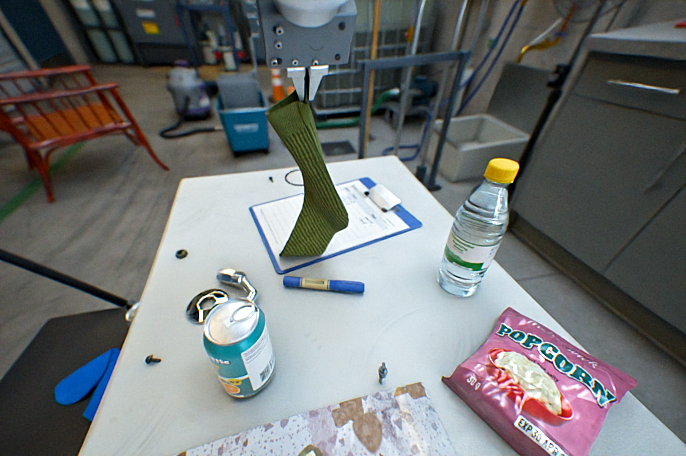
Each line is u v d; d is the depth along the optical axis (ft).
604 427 1.144
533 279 4.828
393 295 1.564
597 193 4.122
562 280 4.818
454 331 1.405
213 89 13.742
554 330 1.420
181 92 9.905
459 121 8.176
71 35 15.533
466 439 1.094
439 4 9.817
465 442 1.087
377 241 1.895
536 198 4.951
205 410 1.169
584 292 4.646
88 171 7.711
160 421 1.151
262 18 0.844
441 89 5.751
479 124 8.385
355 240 1.886
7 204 6.585
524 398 1.063
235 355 0.983
